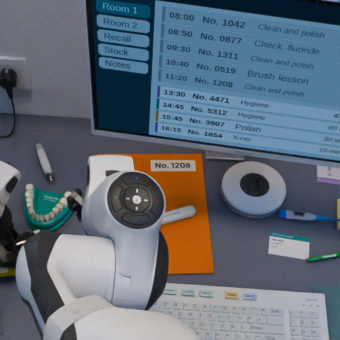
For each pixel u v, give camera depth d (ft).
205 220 4.042
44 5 3.631
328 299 3.810
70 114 4.444
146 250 2.277
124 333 1.680
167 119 3.171
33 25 3.758
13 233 3.737
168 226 3.995
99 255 2.287
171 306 3.663
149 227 2.221
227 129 3.183
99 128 3.297
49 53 3.950
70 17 3.704
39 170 4.181
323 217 4.098
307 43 2.653
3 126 4.364
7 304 3.637
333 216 4.163
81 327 1.769
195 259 3.877
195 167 4.273
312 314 3.699
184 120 3.163
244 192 4.098
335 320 3.736
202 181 4.212
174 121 3.178
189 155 4.327
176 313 3.649
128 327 1.699
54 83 4.179
